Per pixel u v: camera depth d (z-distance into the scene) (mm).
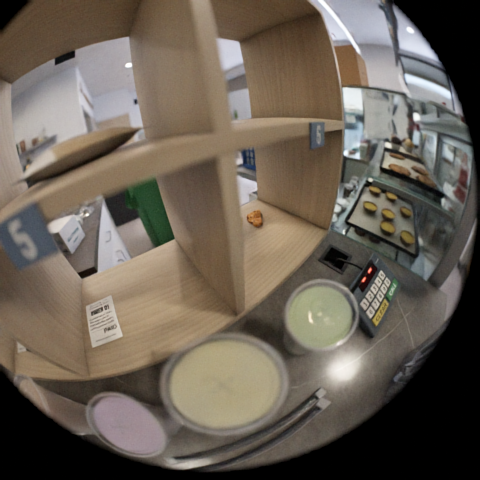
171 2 74
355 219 414
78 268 415
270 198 538
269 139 144
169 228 1615
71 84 1676
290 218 457
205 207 179
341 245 336
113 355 171
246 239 417
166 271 359
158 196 1426
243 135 127
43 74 1131
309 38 198
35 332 82
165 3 80
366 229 360
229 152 125
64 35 101
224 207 142
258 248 380
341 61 365
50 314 143
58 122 1804
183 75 116
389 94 181
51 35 76
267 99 390
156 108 205
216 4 162
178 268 363
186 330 227
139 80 238
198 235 242
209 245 216
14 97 964
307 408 62
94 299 284
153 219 1553
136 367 158
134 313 260
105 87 3295
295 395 96
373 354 86
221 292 260
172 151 101
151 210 1501
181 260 386
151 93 203
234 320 240
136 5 121
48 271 203
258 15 198
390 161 319
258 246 386
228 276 198
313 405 65
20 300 89
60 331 140
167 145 99
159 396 122
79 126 2064
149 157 95
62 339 130
